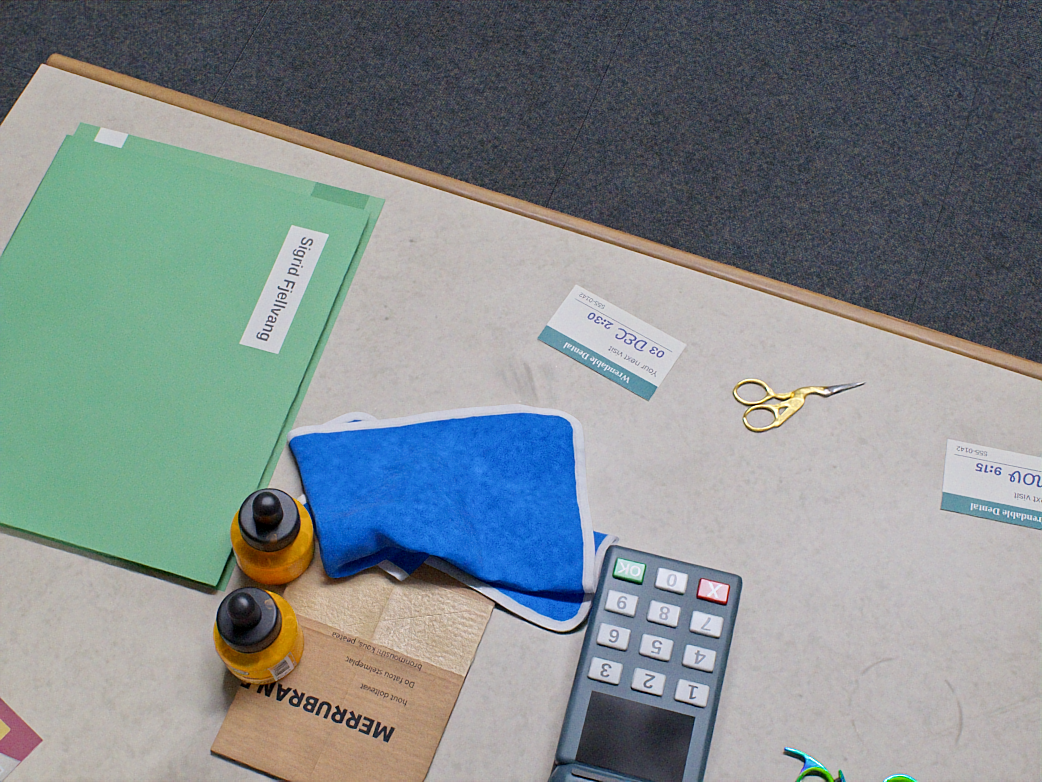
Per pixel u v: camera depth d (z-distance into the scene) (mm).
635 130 1950
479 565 871
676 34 2025
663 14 2041
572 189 1906
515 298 978
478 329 967
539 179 1913
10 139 1038
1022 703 853
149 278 975
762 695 855
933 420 937
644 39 2021
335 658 860
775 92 1979
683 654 830
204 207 1001
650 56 2007
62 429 923
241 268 978
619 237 1000
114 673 861
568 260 992
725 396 945
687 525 904
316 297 968
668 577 850
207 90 1979
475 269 989
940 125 1954
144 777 833
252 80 1987
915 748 841
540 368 954
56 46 2014
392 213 1009
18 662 863
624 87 1983
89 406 931
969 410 940
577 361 956
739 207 1893
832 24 2033
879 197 1901
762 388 947
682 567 856
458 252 995
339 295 978
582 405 942
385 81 1987
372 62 2002
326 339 963
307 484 892
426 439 924
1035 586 886
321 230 992
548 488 911
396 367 954
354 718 844
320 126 1952
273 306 965
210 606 879
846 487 916
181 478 908
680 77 1991
